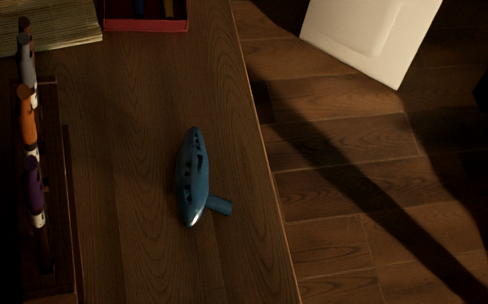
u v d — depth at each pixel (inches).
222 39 44.10
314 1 84.02
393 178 83.08
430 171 84.60
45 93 34.05
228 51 43.68
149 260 35.59
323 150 83.35
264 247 37.14
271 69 88.37
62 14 42.39
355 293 74.48
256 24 91.87
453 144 87.40
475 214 82.53
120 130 39.28
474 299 76.67
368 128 86.29
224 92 41.97
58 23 41.90
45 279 29.30
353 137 85.16
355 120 86.57
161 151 39.05
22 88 23.31
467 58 95.64
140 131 39.48
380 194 81.57
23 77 27.85
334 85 88.88
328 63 90.62
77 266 34.00
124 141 38.96
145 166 38.38
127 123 39.60
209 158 39.38
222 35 44.28
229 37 44.29
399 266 77.11
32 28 41.41
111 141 38.81
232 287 35.65
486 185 85.03
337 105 87.29
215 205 37.11
